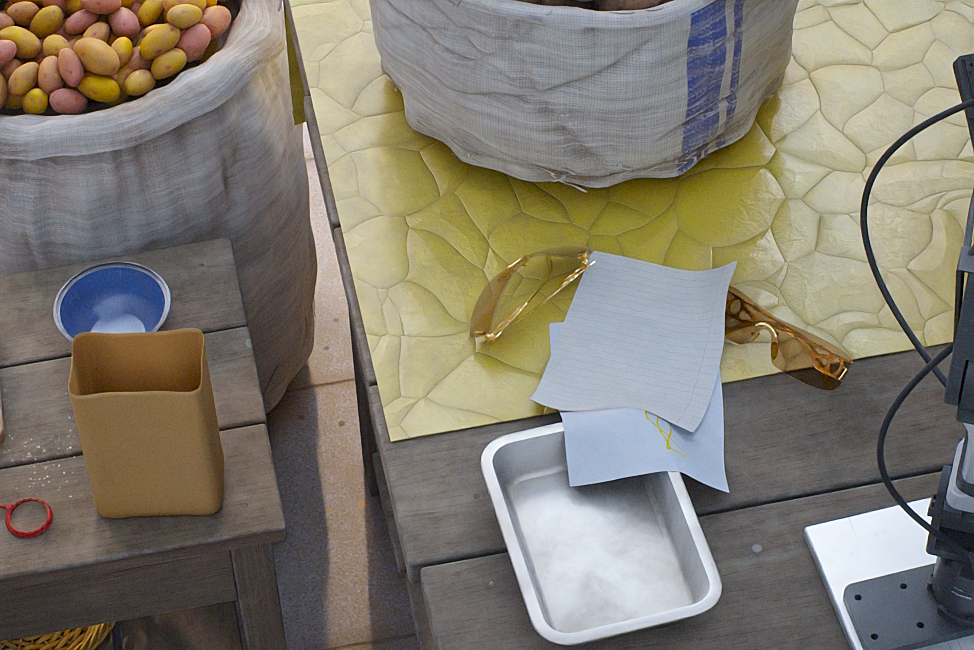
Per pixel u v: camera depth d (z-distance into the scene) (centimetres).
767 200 242.9
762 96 248.2
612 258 238.6
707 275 236.0
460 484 222.9
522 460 222.1
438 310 235.3
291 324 317.2
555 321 234.0
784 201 242.7
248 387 269.0
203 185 286.9
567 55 227.6
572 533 219.1
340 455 326.1
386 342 232.9
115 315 275.5
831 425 226.0
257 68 284.1
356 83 254.2
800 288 235.8
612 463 220.3
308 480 323.7
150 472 252.7
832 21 258.5
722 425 226.2
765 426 226.1
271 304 311.0
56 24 283.7
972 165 245.3
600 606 214.3
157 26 283.9
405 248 240.1
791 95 251.9
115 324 274.7
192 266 280.0
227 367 270.8
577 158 238.6
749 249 239.0
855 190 243.6
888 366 230.1
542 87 231.4
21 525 258.3
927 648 209.5
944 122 249.1
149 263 280.4
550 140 236.3
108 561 255.8
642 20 225.1
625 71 229.2
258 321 310.6
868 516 218.2
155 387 254.3
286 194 302.7
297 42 258.7
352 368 335.1
